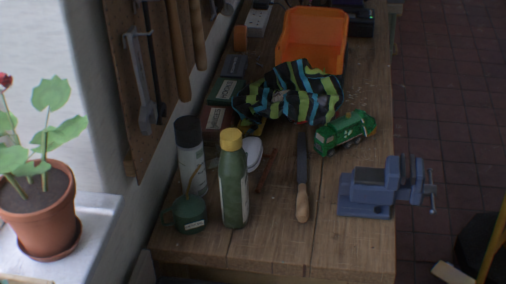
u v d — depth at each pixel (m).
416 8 3.994
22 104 0.943
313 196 1.301
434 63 3.423
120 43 0.972
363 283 1.204
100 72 0.965
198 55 1.339
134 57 0.980
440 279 2.181
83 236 0.953
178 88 1.250
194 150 1.230
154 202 1.310
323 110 1.455
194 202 1.205
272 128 1.498
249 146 1.387
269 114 1.421
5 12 0.838
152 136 1.182
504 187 2.582
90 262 0.910
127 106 1.030
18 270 0.899
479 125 2.944
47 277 0.887
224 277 1.298
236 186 1.159
